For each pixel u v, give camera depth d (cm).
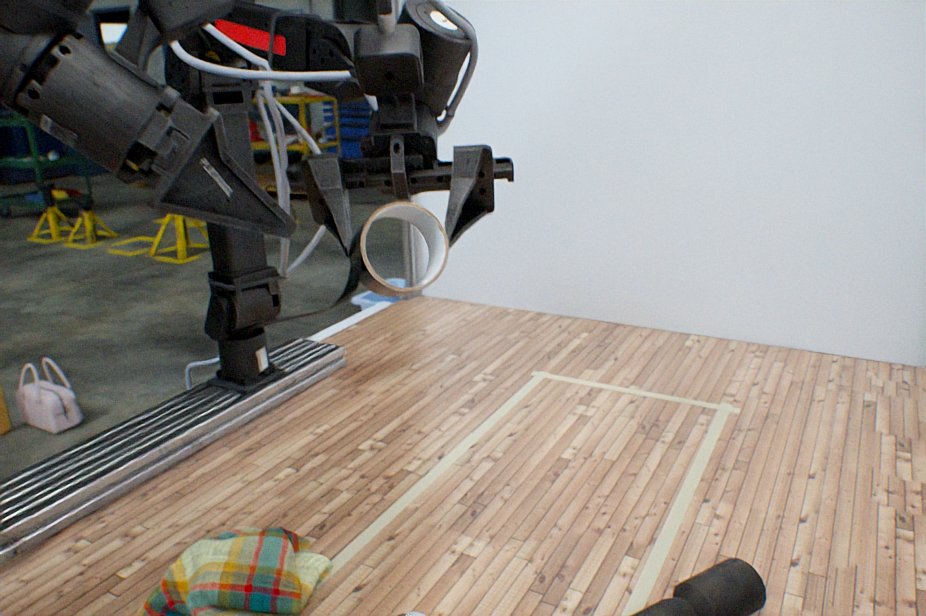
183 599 58.9
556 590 60.1
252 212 42.4
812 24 94.0
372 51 50.9
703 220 107.9
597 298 119.9
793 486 73.4
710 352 106.8
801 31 94.8
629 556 63.9
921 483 73.2
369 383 100.1
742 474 75.8
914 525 66.8
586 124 112.2
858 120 94.7
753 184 103.1
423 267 135.1
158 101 40.4
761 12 96.4
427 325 121.4
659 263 113.1
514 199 121.9
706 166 105.5
